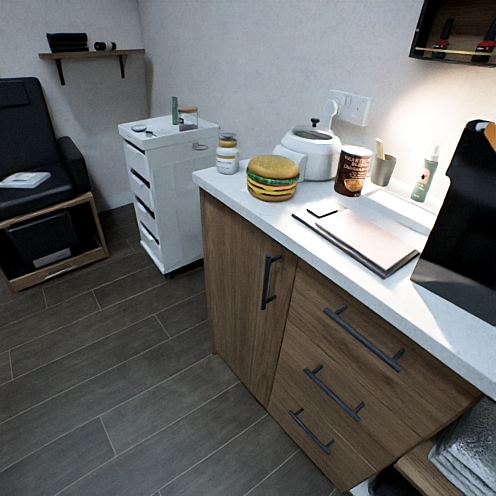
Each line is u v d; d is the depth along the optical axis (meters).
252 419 1.108
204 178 0.761
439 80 0.634
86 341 1.347
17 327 1.366
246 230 0.715
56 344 1.313
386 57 0.712
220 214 0.790
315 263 0.530
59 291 1.599
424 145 0.731
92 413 1.069
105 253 1.852
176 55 1.548
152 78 1.901
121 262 1.840
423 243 0.568
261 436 1.053
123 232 2.110
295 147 0.727
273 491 0.893
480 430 0.529
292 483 0.915
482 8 0.522
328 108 0.872
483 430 0.529
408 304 0.430
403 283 0.469
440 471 0.556
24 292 1.568
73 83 1.718
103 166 2.162
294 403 0.853
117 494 0.853
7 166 1.598
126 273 1.761
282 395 0.900
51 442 0.960
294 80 0.995
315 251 0.529
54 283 1.648
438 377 0.411
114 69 1.830
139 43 1.832
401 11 0.634
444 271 0.422
